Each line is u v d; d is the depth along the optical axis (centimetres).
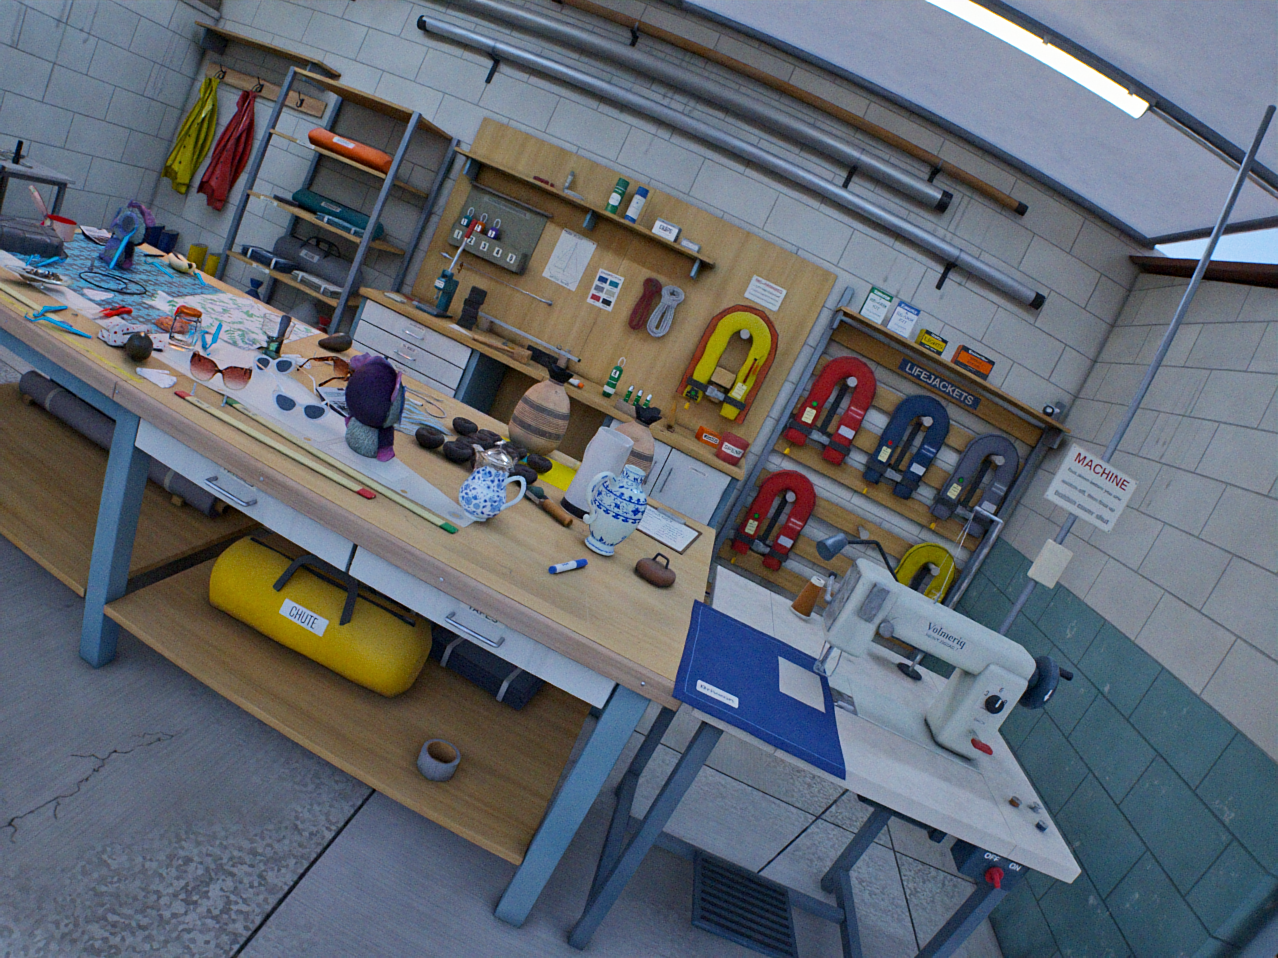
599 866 166.7
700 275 372.5
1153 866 168.5
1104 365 339.2
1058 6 188.0
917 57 276.8
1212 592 199.0
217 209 402.7
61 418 207.0
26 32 273.7
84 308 156.1
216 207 395.2
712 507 341.9
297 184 396.1
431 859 157.3
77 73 310.9
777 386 378.6
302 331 232.6
